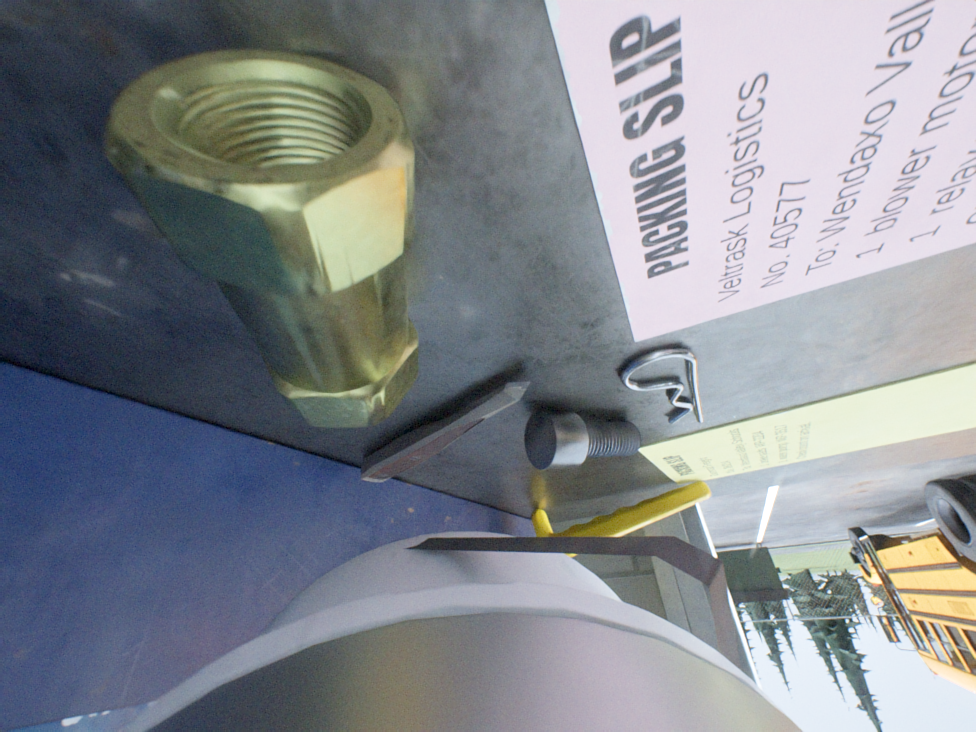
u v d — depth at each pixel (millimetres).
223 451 191
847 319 151
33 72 69
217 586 171
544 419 192
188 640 156
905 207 105
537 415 198
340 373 88
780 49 72
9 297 113
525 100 78
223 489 186
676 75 74
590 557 919
